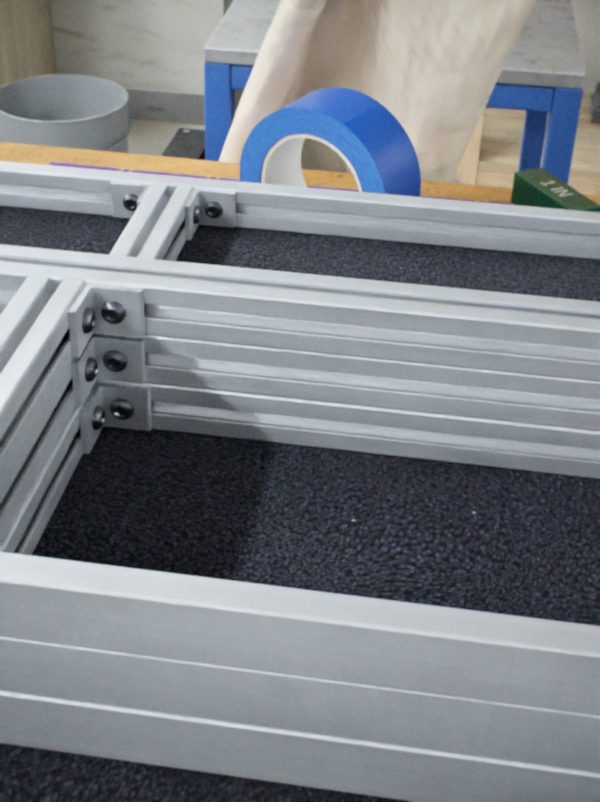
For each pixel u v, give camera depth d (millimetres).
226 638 369
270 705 383
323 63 1024
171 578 372
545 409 530
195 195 729
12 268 535
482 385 529
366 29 971
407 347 523
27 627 379
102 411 551
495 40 941
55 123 2519
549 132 1224
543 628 358
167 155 3188
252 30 1273
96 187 746
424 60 948
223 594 367
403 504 527
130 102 3504
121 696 392
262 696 382
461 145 998
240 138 998
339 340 526
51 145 2547
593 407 534
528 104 1212
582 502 532
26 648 386
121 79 3476
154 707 392
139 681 386
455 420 540
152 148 3353
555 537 512
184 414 567
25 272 532
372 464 550
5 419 448
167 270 538
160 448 556
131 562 491
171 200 718
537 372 520
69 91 2775
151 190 729
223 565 491
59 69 3489
